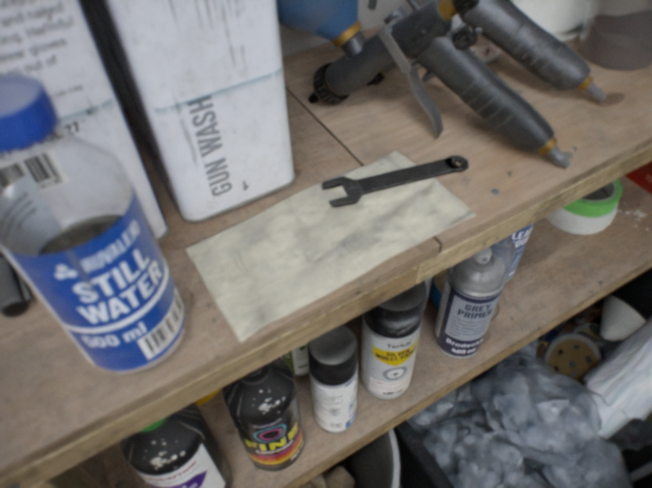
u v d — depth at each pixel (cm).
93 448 33.8
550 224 82.9
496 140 48.6
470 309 59.1
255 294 37.7
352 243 40.6
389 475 91.2
